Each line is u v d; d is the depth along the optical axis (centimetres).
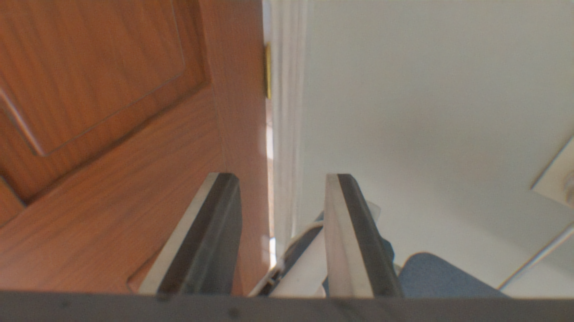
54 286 36.1
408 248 58.4
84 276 39.1
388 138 47.7
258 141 61.2
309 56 47.6
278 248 87.4
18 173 29.3
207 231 7.2
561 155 34.5
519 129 36.2
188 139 44.9
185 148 45.1
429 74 38.8
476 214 45.8
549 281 44.6
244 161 59.9
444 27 35.0
